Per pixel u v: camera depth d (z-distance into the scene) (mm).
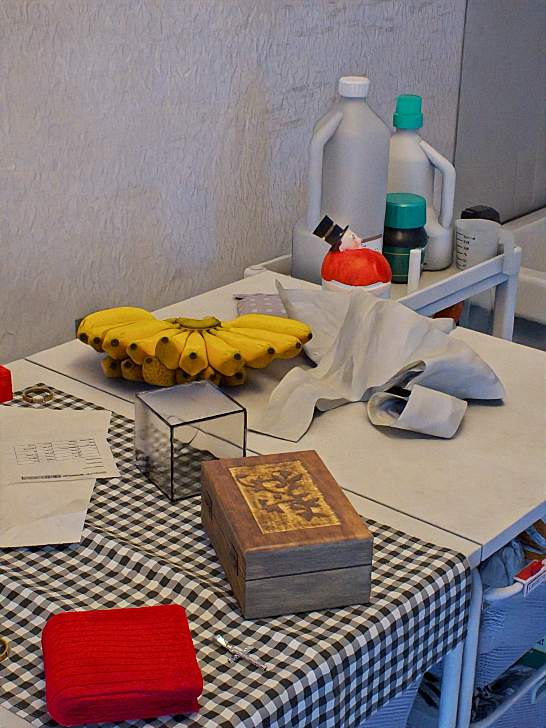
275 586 987
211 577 1048
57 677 866
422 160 1873
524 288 2206
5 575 1031
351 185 1716
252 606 988
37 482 1179
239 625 987
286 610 998
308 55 1903
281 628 980
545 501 1187
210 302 1643
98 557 1069
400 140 1883
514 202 2502
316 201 1724
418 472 1228
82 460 1228
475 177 2363
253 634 976
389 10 2028
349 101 1708
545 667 1328
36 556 1072
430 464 1244
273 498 1045
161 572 1038
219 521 1050
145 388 1392
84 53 1570
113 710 871
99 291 1699
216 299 1654
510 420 1341
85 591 1026
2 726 875
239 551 988
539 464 1250
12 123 1514
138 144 1682
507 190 2469
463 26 2204
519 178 2493
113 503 1157
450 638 1090
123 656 889
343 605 1012
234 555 1003
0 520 1118
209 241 1843
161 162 1724
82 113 1594
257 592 985
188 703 887
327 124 1702
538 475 1229
